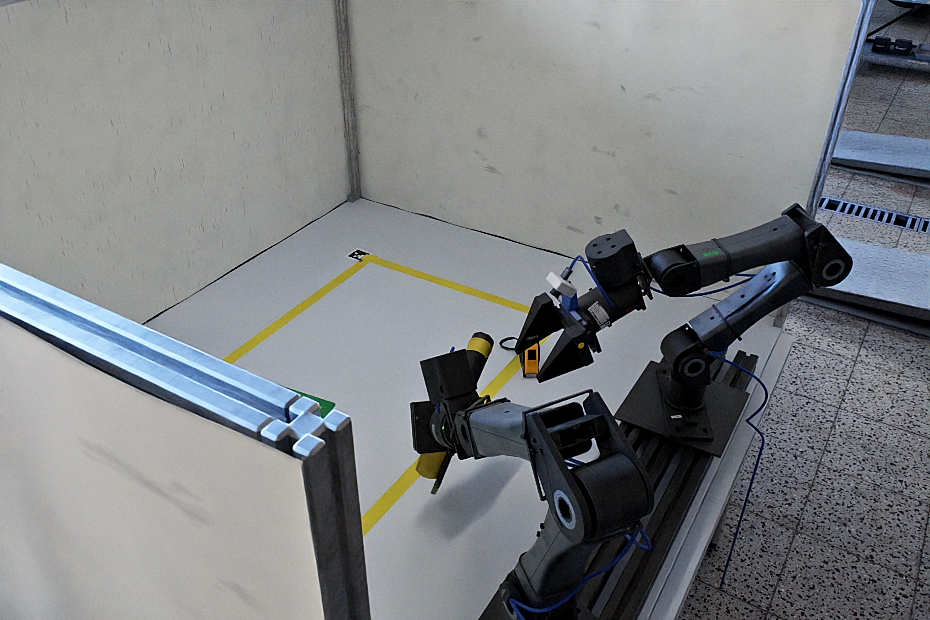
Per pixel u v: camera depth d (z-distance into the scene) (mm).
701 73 1556
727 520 2171
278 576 263
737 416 1377
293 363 1571
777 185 1584
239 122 1754
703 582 2001
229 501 253
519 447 808
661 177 1707
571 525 717
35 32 1301
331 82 1986
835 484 2285
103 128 1465
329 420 236
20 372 294
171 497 272
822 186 1515
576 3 1619
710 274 1214
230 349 1608
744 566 2043
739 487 2273
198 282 1785
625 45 1608
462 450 1018
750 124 1553
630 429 1367
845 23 1383
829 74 1435
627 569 1114
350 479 248
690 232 1731
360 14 1908
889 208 3782
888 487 2276
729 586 1992
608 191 1791
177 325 1678
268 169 1874
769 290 1266
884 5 7290
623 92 1658
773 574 2023
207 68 1635
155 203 1615
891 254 3248
